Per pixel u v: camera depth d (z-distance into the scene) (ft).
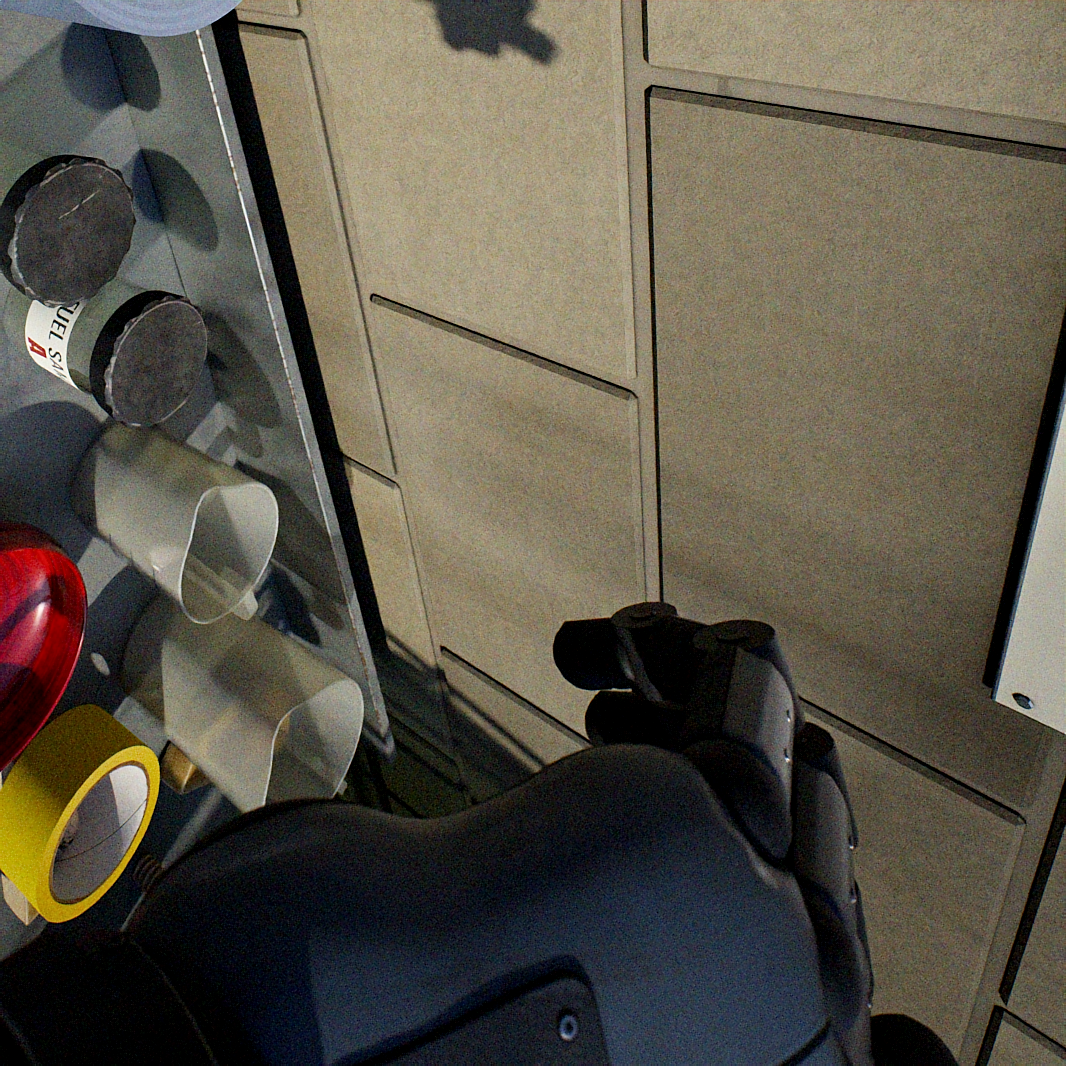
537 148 1.602
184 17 1.057
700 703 0.562
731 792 0.486
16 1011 0.376
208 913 0.425
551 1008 0.414
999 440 1.302
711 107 1.355
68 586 1.893
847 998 0.464
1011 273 1.188
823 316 1.393
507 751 2.728
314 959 0.410
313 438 2.160
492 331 1.930
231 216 1.895
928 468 1.395
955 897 1.781
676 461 1.733
